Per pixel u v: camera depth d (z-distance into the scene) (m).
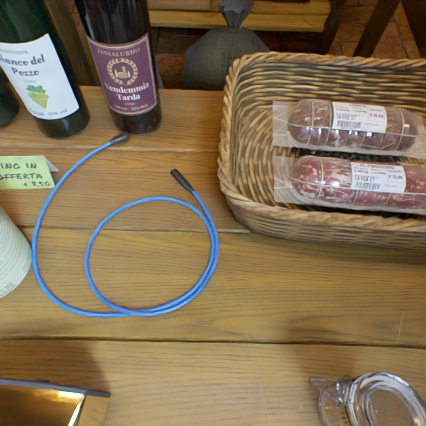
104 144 0.474
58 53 0.395
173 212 0.431
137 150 0.480
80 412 0.250
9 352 0.344
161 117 0.500
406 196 0.390
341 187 0.388
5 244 0.331
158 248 0.405
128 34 0.363
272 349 0.352
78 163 0.459
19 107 0.503
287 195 0.442
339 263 0.403
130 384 0.332
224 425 0.318
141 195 0.442
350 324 0.368
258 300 0.377
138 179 0.455
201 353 0.348
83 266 0.391
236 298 0.378
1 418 0.247
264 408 0.326
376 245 0.399
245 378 0.338
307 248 0.411
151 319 0.364
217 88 1.115
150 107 0.458
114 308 0.360
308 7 1.519
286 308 0.374
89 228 0.418
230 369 0.342
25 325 0.357
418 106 0.507
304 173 0.396
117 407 0.323
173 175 0.452
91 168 0.462
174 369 0.340
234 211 0.388
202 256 0.402
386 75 0.476
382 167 0.393
